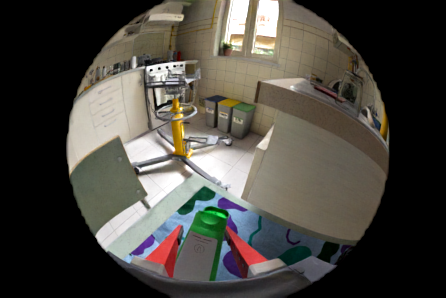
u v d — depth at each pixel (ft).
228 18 3.969
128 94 3.675
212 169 4.098
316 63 3.256
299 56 3.475
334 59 2.702
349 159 0.483
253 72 4.760
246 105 5.236
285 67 4.004
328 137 0.518
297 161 0.674
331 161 0.554
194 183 0.679
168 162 4.093
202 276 0.266
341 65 2.642
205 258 0.299
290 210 0.869
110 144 0.542
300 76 3.879
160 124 5.540
